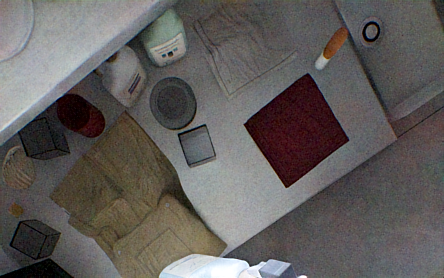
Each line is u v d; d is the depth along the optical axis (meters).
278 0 0.776
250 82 0.815
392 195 1.777
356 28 1.053
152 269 0.889
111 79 0.679
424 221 1.816
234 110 0.835
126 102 0.779
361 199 1.779
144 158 0.825
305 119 0.840
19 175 0.842
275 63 0.805
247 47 0.790
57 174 0.865
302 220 1.801
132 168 0.825
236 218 0.905
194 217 0.848
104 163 0.854
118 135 0.840
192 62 0.805
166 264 0.896
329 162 0.872
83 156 0.849
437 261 1.876
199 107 0.832
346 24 0.792
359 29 1.053
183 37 0.718
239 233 0.915
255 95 0.827
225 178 0.877
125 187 0.822
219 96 0.826
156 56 0.735
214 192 0.886
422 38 1.064
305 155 0.863
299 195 0.892
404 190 1.771
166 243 0.866
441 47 1.072
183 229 0.858
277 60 0.803
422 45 1.069
